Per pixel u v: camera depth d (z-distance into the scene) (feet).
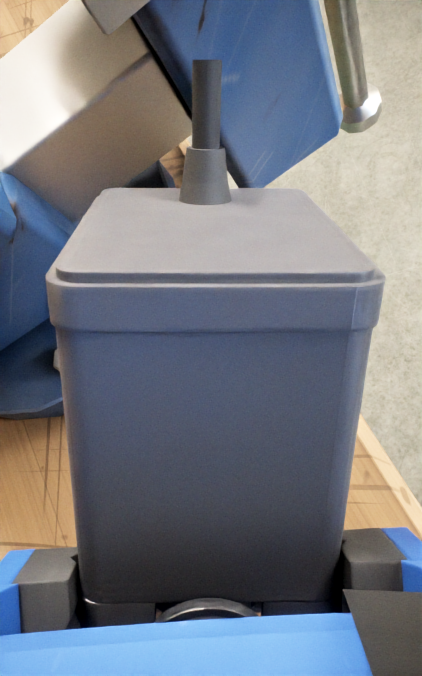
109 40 0.637
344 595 0.234
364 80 0.880
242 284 0.255
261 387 0.276
